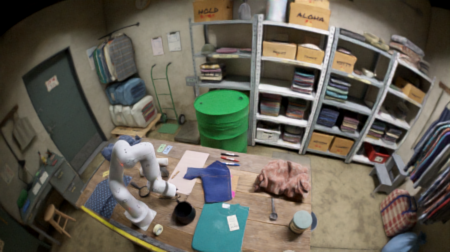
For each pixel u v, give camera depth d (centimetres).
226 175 104.4
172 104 280.5
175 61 216.6
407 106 162.3
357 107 170.7
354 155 227.2
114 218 81.1
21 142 80.8
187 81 231.7
